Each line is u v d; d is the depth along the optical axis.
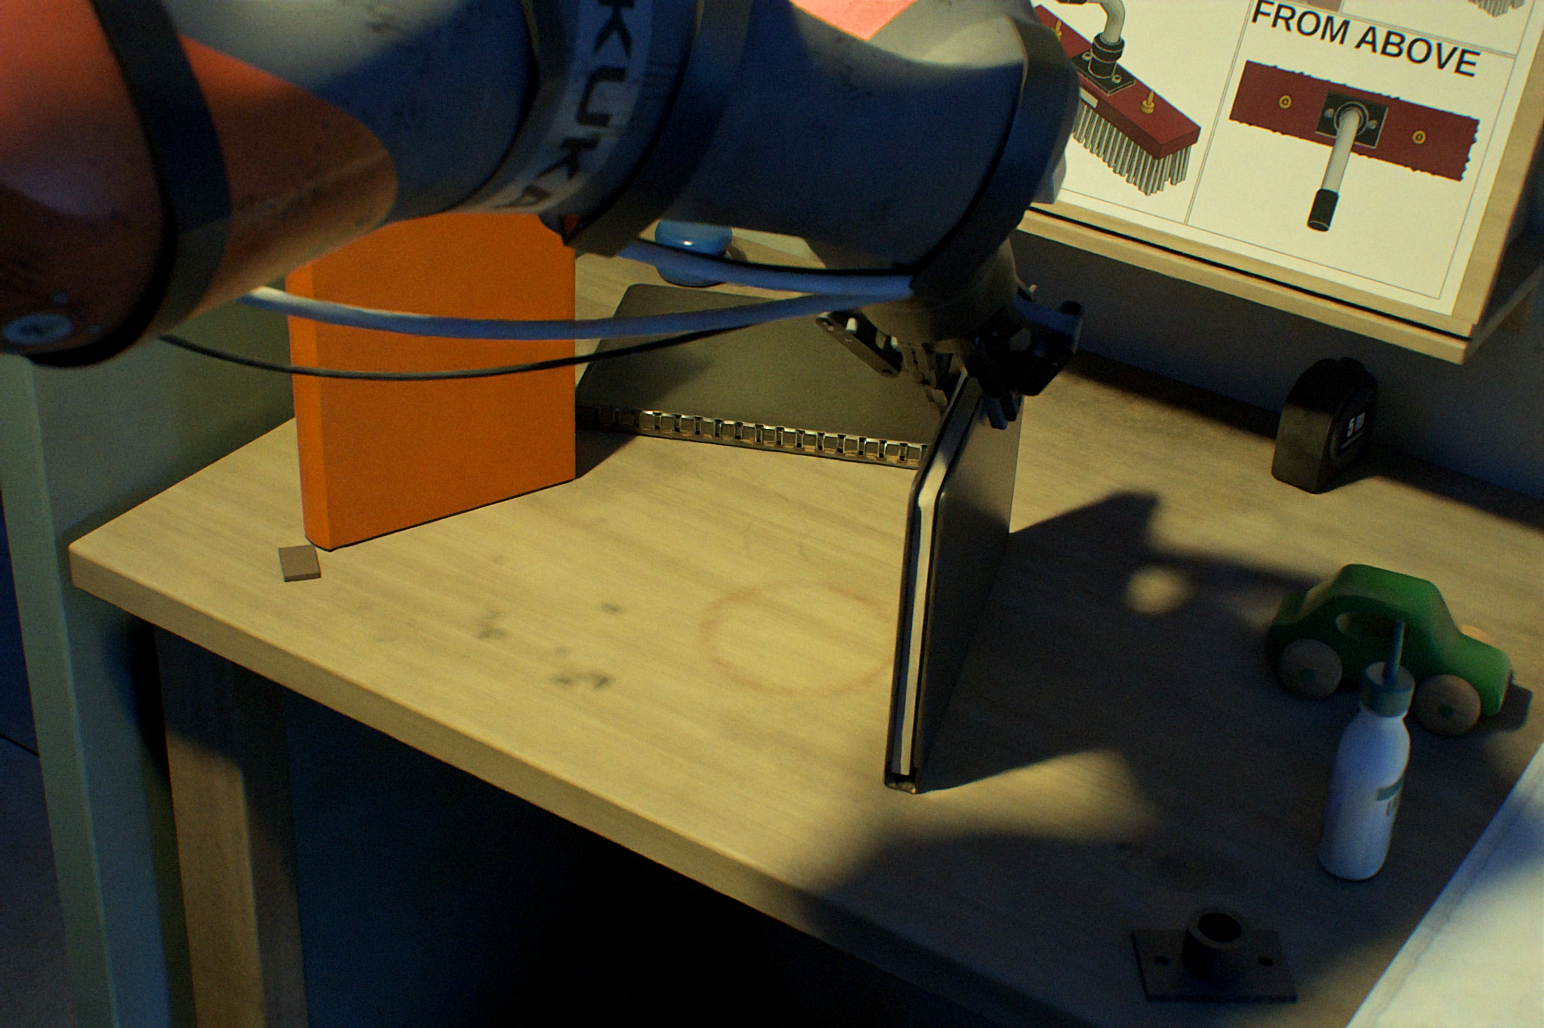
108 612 1.442
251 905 1.500
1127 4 1.394
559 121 0.790
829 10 0.905
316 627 1.316
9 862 2.457
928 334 1.102
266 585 1.349
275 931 1.527
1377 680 1.135
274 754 1.467
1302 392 1.468
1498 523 1.463
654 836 1.198
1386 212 1.326
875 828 1.192
